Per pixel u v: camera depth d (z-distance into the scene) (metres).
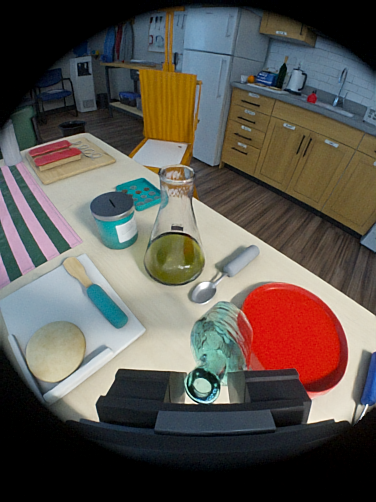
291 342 0.353
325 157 1.636
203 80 1.873
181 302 0.387
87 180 0.630
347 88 1.654
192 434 0.058
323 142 1.582
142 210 0.559
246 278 0.447
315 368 0.324
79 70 3.008
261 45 1.779
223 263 0.468
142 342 0.327
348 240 1.800
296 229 1.800
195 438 0.055
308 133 1.623
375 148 1.353
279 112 1.688
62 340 0.283
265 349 0.339
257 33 1.638
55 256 0.415
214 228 0.549
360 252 1.705
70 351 0.274
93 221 0.505
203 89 1.926
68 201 0.547
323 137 1.563
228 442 0.054
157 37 2.602
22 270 0.377
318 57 1.659
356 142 1.422
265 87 1.718
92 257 0.429
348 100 1.698
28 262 0.393
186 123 1.306
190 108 1.223
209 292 0.408
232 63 1.673
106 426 0.061
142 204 0.570
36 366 0.248
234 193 2.079
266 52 1.897
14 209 0.494
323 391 0.271
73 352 0.274
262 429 0.058
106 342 0.305
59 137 2.572
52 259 0.409
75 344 0.283
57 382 0.251
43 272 0.384
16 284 0.354
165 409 0.067
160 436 0.055
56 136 2.590
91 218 0.512
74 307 0.334
